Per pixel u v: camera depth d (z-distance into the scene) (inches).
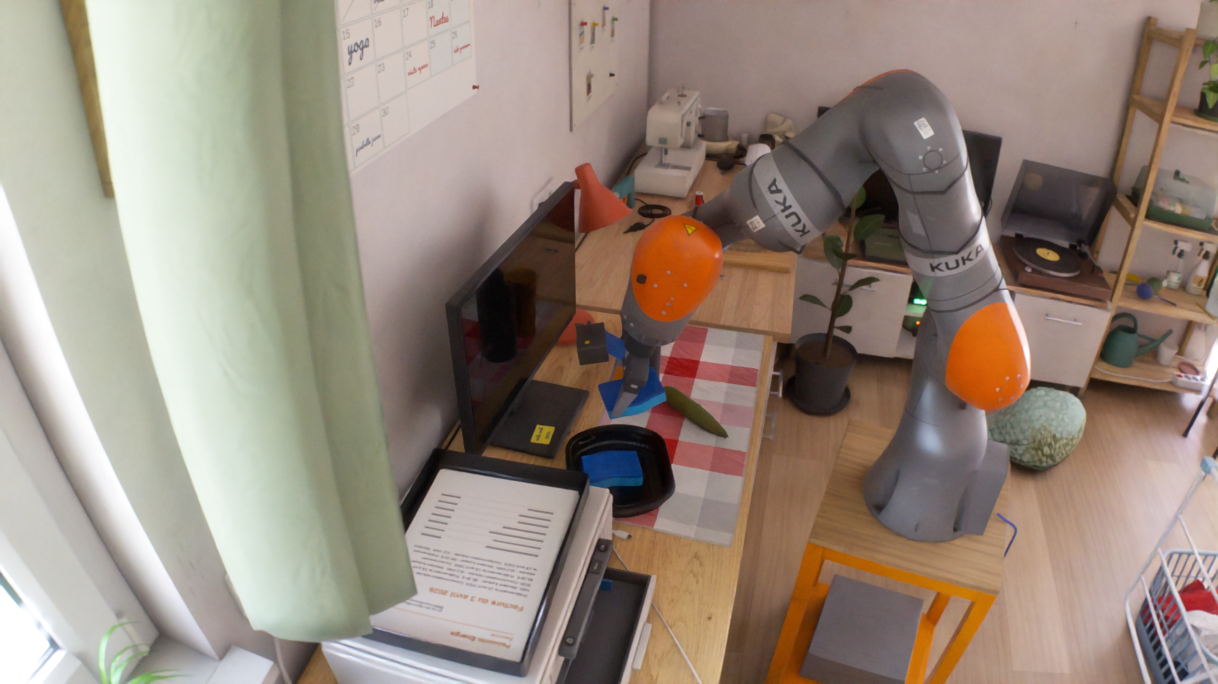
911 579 48.63
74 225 20.84
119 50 15.19
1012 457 92.37
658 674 38.93
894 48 100.15
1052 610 73.02
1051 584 76.27
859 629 62.59
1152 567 76.36
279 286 19.33
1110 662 65.82
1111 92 92.55
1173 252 98.41
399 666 33.08
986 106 100.57
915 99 33.91
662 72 111.59
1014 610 73.75
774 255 79.65
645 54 107.88
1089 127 96.69
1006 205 107.85
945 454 47.27
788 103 109.28
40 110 18.43
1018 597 75.25
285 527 23.55
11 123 17.52
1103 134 96.44
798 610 55.05
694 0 104.14
